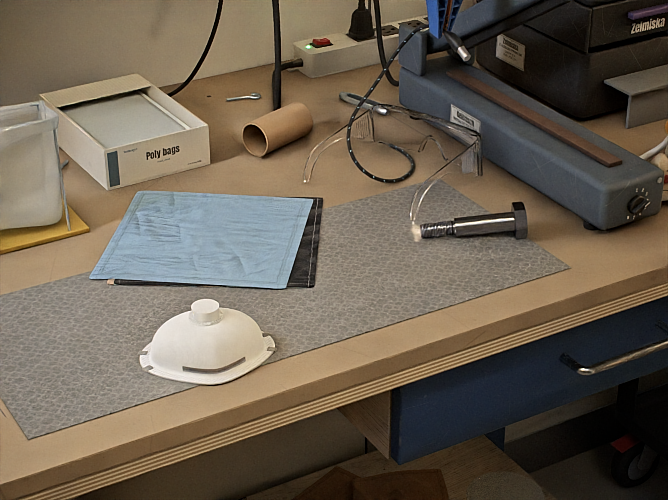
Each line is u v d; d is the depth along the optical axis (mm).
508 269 1422
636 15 1691
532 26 1767
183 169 1627
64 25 1754
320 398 1265
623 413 2478
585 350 1492
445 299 1371
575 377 1502
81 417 1203
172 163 1615
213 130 1729
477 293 1381
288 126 1666
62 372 1263
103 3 1768
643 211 1491
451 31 1661
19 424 1194
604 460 2617
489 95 1649
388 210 1537
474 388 1429
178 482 2166
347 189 1585
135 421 1199
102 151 1564
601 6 1672
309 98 1816
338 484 2237
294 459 2271
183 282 1396
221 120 1755
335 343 1305
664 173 1538
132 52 1817
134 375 1258
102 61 1801
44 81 1772
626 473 2509
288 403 1246
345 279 1406
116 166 1576
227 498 2232
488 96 1650
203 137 1623
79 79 1795
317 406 1267
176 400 1226
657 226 1504
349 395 1281
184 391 1238
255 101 1808
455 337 1318
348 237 1483
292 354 1287
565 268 1424
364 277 1409
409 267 1427
